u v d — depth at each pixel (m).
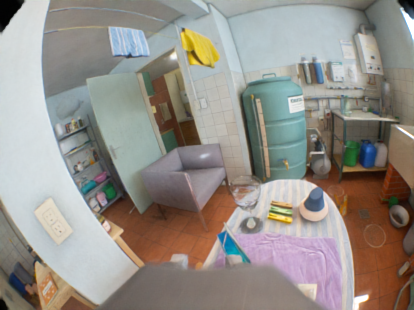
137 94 2.033
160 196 1.579
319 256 0.248
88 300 0.703
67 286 0.342
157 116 4.382
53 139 0.262
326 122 1.711
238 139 1.831
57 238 0.230
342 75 1.225
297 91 1.266
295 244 0.304
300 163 1.585
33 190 0.201
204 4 1.059
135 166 2.038
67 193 0.301
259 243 0.344
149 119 2.334
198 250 1.333
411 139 0.391
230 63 1.494
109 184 2.623
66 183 0.300
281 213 0.408
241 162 1.965
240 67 1.858
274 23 1.342
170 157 1.861
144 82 2.285
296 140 1.451
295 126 1.388
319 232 0.304
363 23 0.615
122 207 2.389
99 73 1.977
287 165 1.431
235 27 1.583
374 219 0.845
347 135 1.616
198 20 1.254
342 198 1.291
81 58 1.178
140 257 1.347
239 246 0.210
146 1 0.776
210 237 1.453
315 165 1.658
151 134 2.330
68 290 0.355
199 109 1.853
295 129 1.400
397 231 0.547
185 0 0.827
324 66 1.305
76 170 2.073
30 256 0.873
